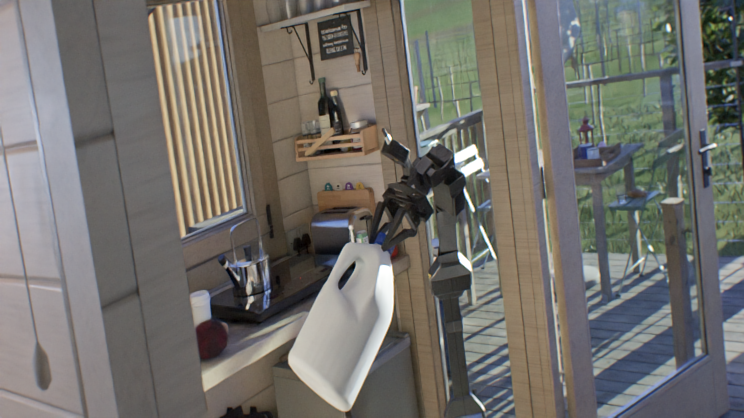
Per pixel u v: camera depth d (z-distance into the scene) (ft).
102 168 2.856
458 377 6.497
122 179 2.914
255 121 12.026
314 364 5.077
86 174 2.809
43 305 3.521
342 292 5.304
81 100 2.800
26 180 3.432
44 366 3.270
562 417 10.564
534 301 10.386
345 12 11.372
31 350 3.687
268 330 9.845
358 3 11.208
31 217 3.460
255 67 12.048
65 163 2.840
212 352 9.270
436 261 6.173
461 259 6.135
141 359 2.959
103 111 2.863
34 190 3.397
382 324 5.249
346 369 5.098
